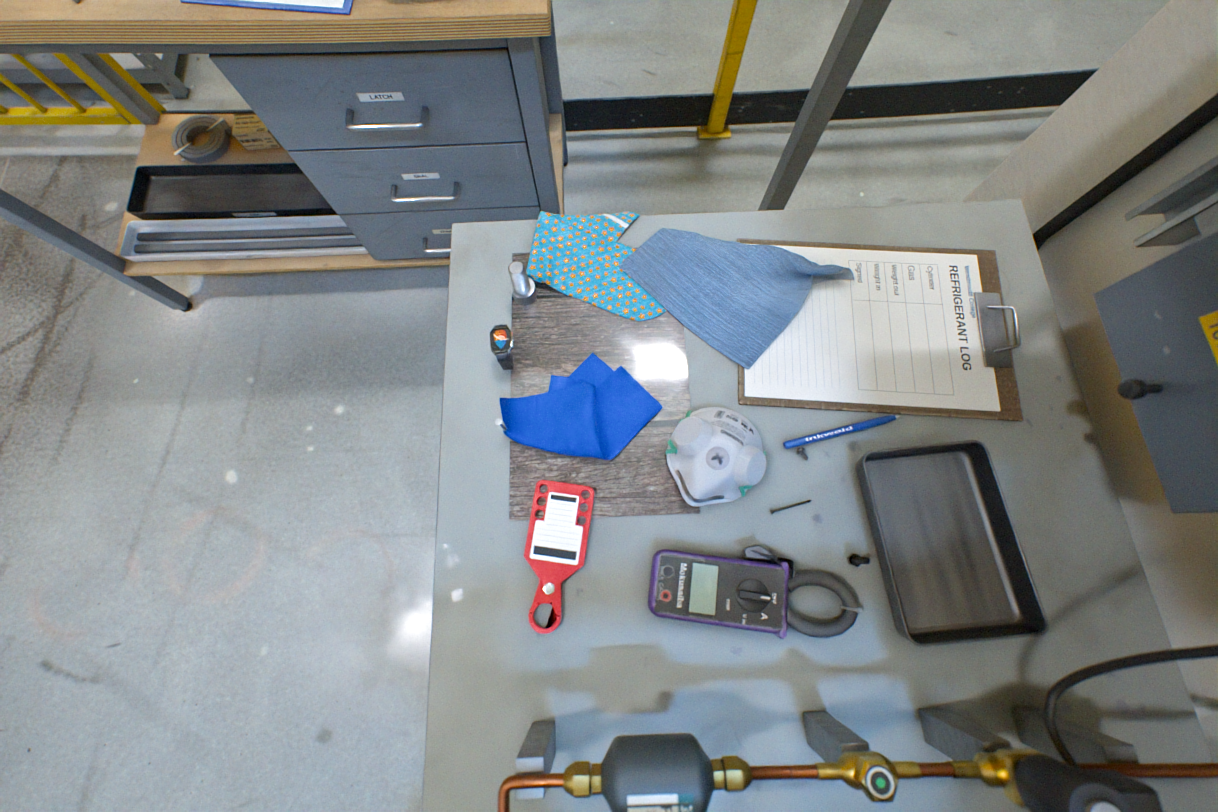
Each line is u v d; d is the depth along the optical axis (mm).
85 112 1547
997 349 609
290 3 702
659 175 1653
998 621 531
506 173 1034
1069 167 654
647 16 1843
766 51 1791
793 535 562
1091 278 632
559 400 599
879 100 1614
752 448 538
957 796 494
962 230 666
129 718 1238
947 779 498
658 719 514
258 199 1383
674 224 674
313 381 1469
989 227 667
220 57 784
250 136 1392
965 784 497
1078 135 643
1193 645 548
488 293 649
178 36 718
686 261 653
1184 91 535
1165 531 566
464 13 701
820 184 1636
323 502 1373
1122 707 514
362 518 1360
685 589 519
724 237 667
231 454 1413
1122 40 1773
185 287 1559
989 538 554
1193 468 423
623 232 671
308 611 1297
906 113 1668
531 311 639
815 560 554
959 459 578
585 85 1760
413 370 1475
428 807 496
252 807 1184
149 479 1396
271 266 1331
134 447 1421
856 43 775
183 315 1533
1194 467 422
